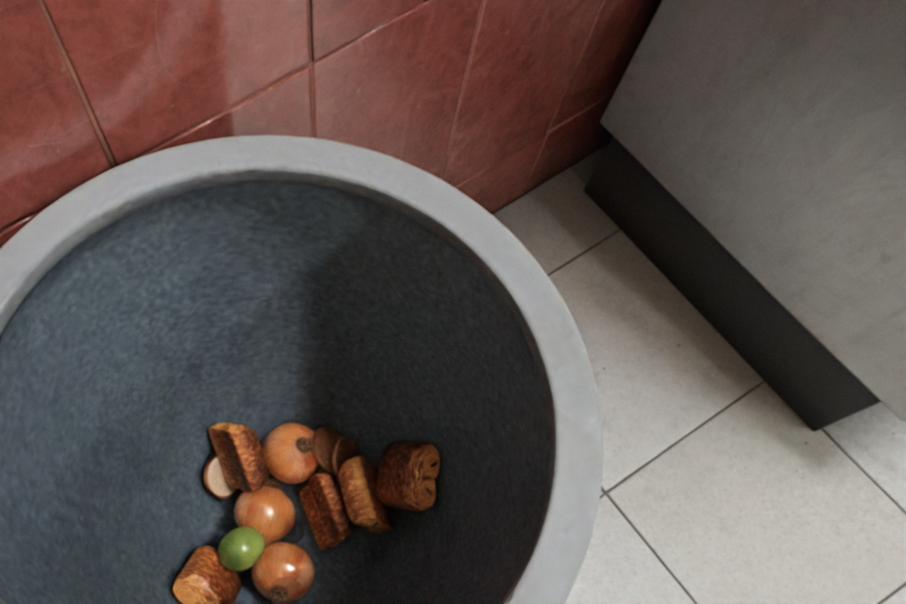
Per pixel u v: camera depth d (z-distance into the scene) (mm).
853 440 908
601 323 963
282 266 649
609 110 877
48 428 606
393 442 782
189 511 841
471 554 646
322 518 815
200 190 545
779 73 679
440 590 681
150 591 731
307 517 850
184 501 833
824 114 665
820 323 790
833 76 642
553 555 418
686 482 895
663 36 759
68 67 438
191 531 840
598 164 970
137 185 501
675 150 826
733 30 694
